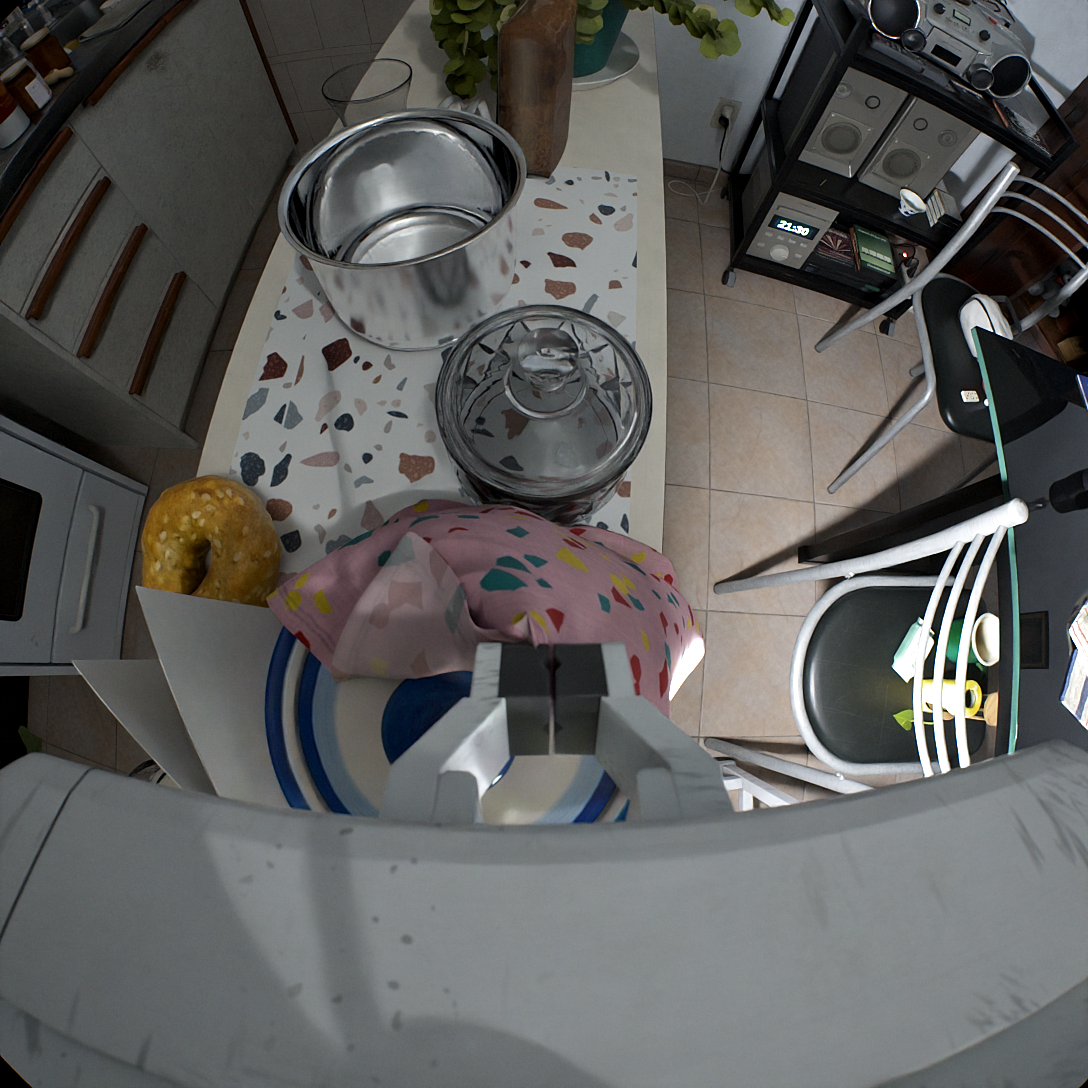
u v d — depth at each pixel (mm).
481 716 85
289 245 367
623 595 184
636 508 339
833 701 742
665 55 1051
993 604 1282
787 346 1392
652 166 406
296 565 317
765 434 1327
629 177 400
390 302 280
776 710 1186
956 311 928
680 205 1479
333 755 170
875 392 1387
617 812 173
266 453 330
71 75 466
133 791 55
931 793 58
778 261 1316
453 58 366
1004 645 587
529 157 365
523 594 121
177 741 170
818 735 749
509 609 114
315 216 292
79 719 1049
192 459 1216
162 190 837
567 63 302
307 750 171
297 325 351
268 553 291
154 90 680
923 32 600
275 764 166
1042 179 702
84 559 944
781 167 980
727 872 52
